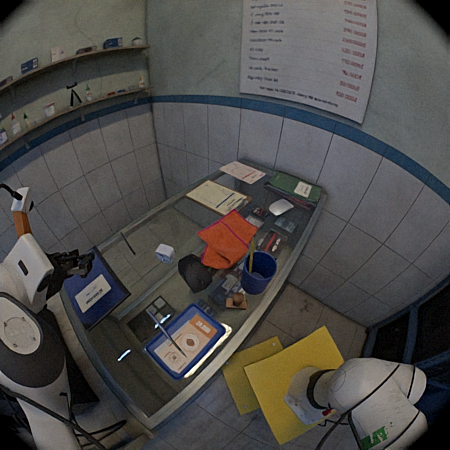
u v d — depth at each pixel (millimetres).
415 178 408
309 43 396
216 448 434
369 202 634
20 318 70
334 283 1030
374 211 632
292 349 451
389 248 637
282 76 573
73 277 402
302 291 1305
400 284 637
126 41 719
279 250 512
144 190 1703
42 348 68
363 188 627
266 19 403
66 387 78
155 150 1566
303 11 290
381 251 681
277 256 496
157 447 392
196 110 1014
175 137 1306
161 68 942
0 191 530
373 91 370
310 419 245
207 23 551
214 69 750
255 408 664
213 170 1245
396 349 507
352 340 930
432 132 255
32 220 840
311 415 234
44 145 726
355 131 525
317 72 469
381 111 394
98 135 1047
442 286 382
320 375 284
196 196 713
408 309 592
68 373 181
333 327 1045
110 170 1289
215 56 689
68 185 1025
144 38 795
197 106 989
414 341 400
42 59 351
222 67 717
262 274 456
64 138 834
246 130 887
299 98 595
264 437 486
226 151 1068
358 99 429
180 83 945
